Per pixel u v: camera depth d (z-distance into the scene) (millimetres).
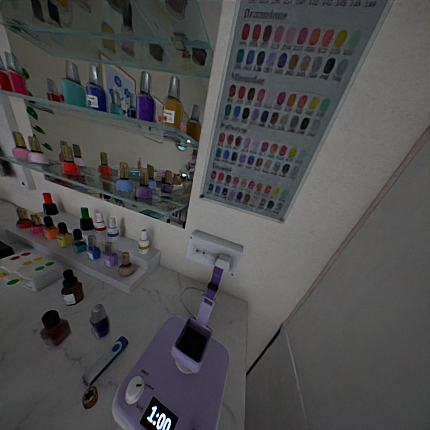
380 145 225
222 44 237
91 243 362
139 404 169
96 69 255
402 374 151
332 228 286
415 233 179
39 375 205
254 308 418
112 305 316
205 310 215
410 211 192
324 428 209
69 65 262
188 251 360
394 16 181
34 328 250
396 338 165
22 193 548
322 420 215
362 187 250
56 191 487
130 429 158
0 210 529
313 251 312
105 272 358
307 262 325
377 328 185
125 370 229
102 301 319
